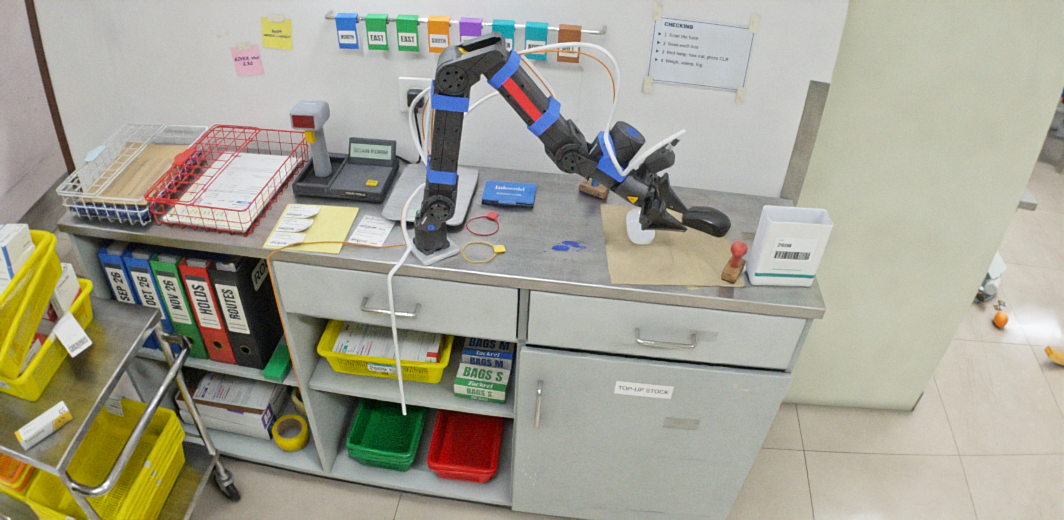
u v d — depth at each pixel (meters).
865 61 1.485
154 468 1.476
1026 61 1.383
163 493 1.543
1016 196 1.613
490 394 1.604
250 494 1.878
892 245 1.781
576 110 1.501
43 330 1.257
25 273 1.096
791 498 1.912
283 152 1.652
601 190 1.506
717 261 1.353
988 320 2.539
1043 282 2.752
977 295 2.622
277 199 1.488
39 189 2.700
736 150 1.502
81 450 1.534
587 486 1.685
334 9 1.425
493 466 1.797
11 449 1.056
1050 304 2.622
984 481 1.900
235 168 1.567
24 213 2.608
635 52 1.400
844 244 1.804
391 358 1.647
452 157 1.206
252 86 1.567
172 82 1.584
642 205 1.238
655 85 1.438
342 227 1.408
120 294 1.587
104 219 1.416
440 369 1.617
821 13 1.279
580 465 1.633
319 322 1.688
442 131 1.174
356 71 1.512
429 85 1.502
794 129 1.447
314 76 1.532
